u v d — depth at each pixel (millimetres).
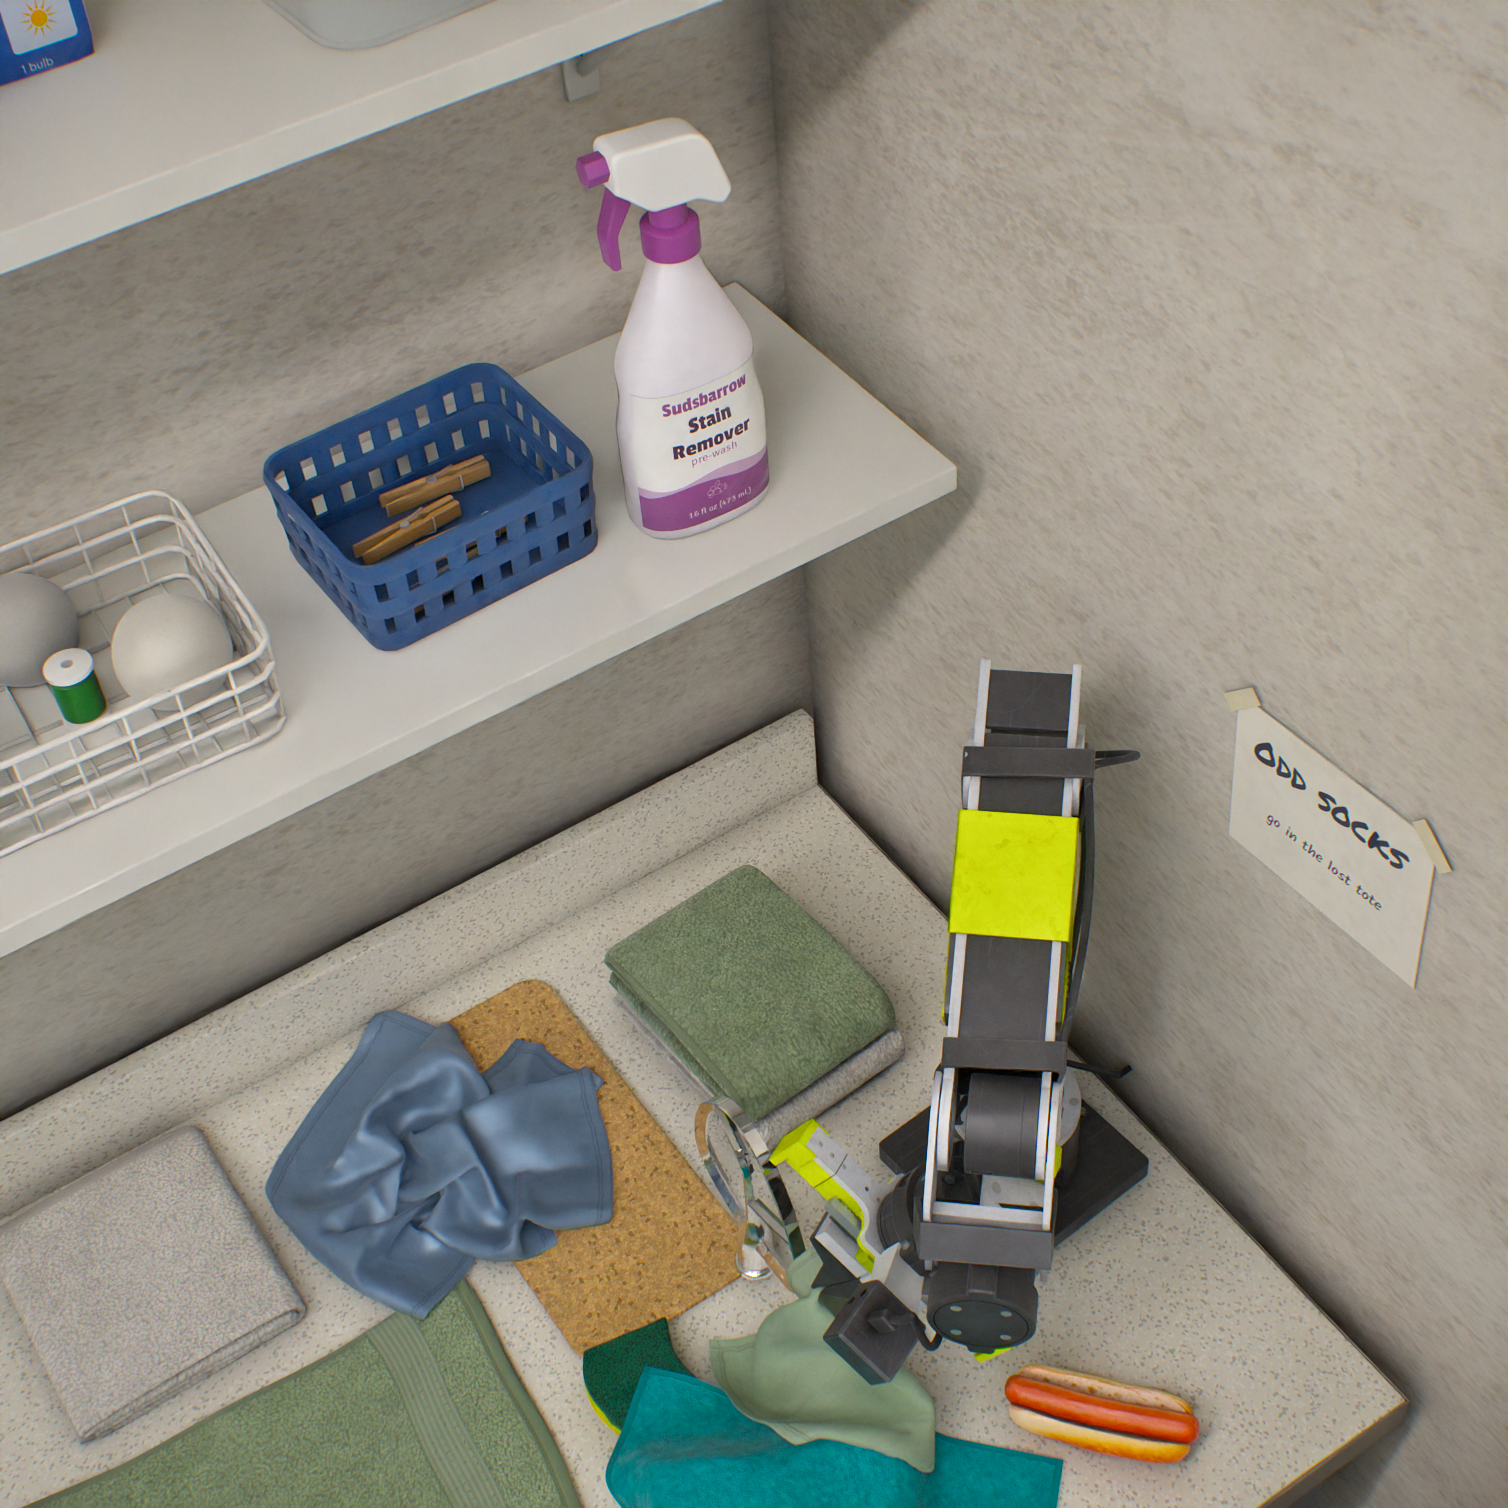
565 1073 1721
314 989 1712
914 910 1818
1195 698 1373
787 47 1447
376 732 1284
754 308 1547
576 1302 1584
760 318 1539
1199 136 1131
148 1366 1545
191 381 1371
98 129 1021
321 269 1376
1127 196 1205
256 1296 1580
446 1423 1527
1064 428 1364
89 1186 1652
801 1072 1622
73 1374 1546
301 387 1419
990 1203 1278
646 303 1281
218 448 1411
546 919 1820
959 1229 1240
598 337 1532
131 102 1036
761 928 1699
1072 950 1508
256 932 1688
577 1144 1671
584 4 1073
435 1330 1576
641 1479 1419
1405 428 1095
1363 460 1134
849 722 1854
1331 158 1055
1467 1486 1523
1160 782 1456
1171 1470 1476
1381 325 1077
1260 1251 1583
